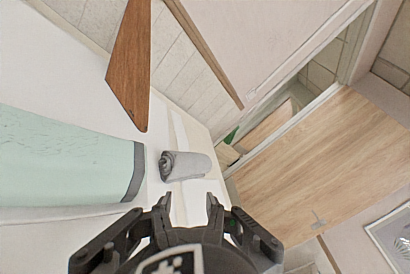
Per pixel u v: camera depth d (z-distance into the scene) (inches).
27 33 8.02
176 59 21.90
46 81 8.00
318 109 56.35
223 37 22.42
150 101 17.91
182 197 13.93
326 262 43.17
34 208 4.88
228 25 21.38
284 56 30.18
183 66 23.21
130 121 13.08
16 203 4.29
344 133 47.35
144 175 8.70
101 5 14.24
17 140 4.17
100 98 11.32
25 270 4.02
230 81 29.48
